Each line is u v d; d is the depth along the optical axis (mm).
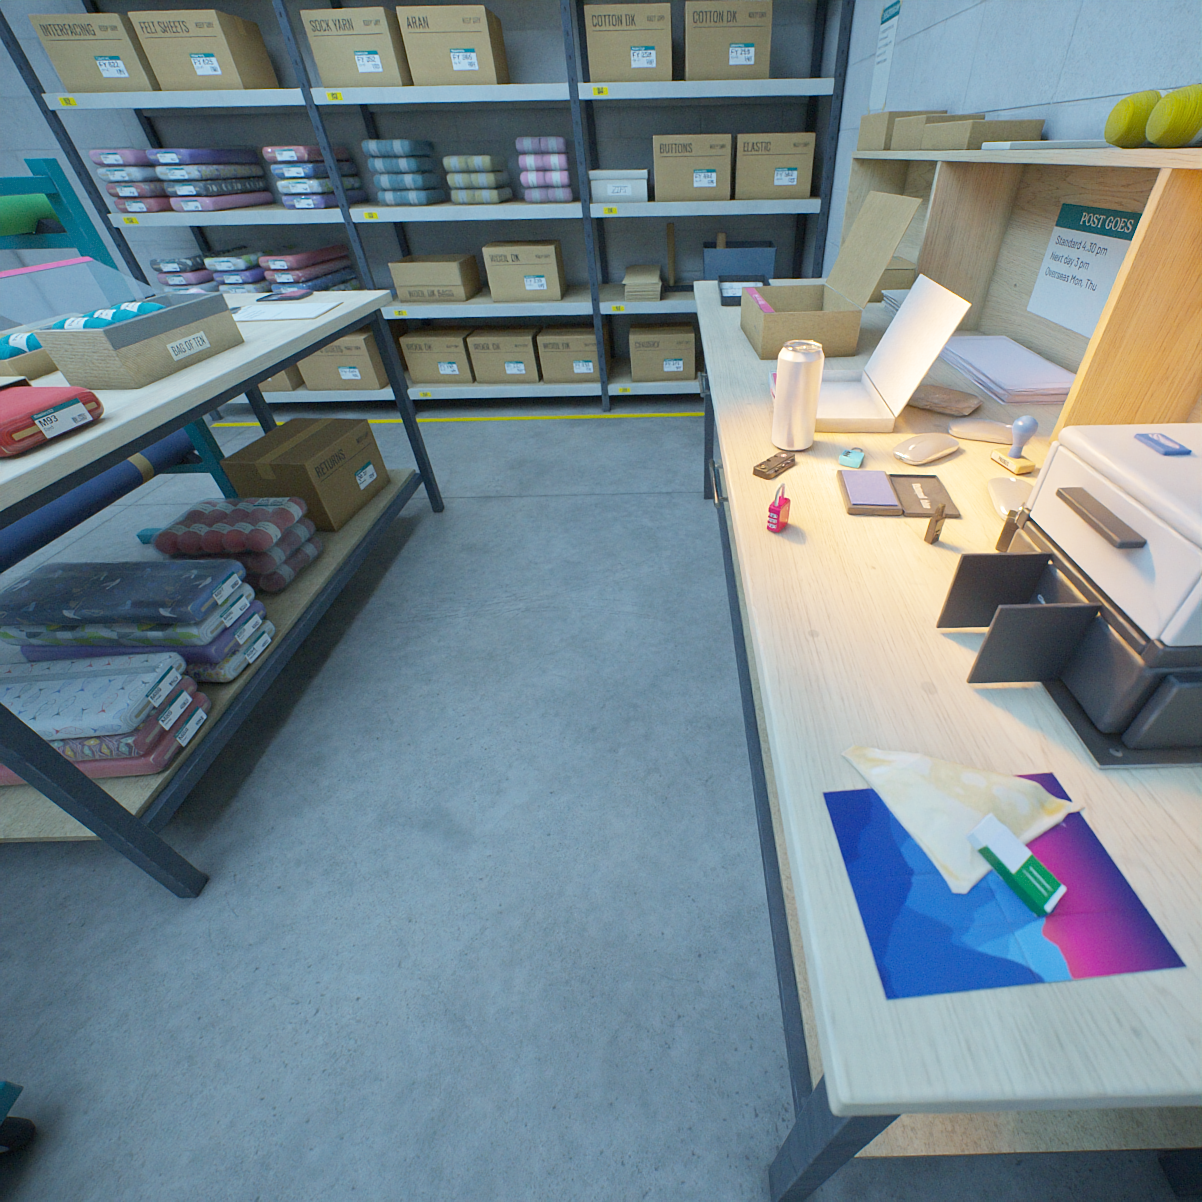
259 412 2184
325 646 1806
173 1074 965
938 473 807
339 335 1758
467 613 1925
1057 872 362
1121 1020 301
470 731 1530
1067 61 1106
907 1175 856
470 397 3340
